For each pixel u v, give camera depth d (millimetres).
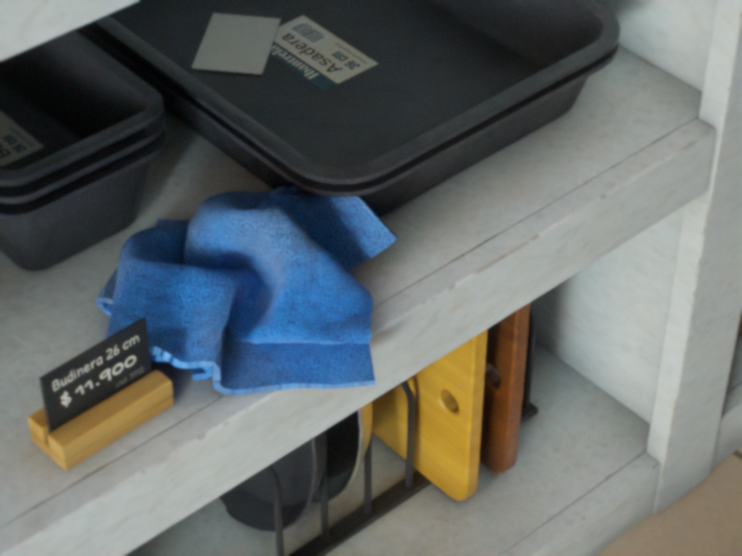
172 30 1295
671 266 1370
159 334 1023
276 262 1056
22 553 942
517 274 1141
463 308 1117
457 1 1311
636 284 1414
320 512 1409
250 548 1381
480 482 1434
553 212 1152
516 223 1145
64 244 1097
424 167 1134
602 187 1172
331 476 1393
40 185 1039
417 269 1109
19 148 1158
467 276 1104
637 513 1471
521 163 1192
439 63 1263
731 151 1247
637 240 1389
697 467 1497
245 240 1059
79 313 1077
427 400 1370
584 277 1464
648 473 1445
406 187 1136
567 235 1158
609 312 1459
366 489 1380
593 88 1260
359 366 1038
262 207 1057
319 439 1277
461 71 1255
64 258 1107
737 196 1289
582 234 1171
